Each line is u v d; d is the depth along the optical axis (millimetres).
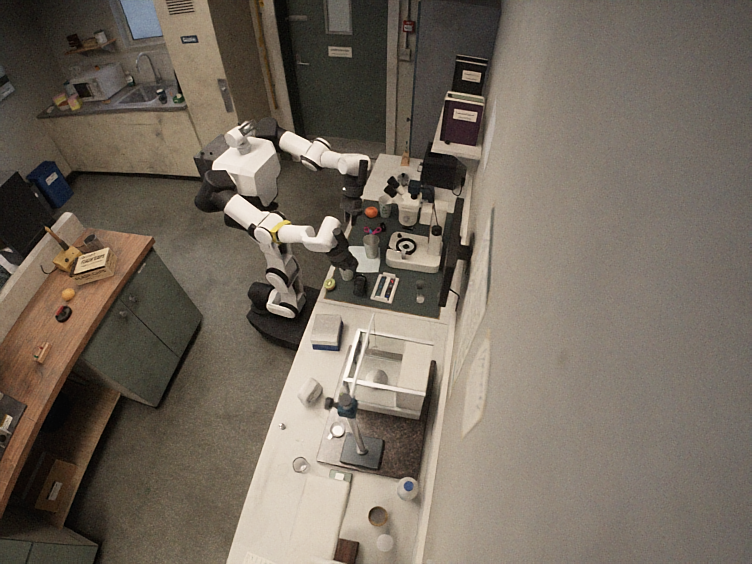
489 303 649
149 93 2890
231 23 2173
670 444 125
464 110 1377
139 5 2309
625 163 200
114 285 1510
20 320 1345
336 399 1318
